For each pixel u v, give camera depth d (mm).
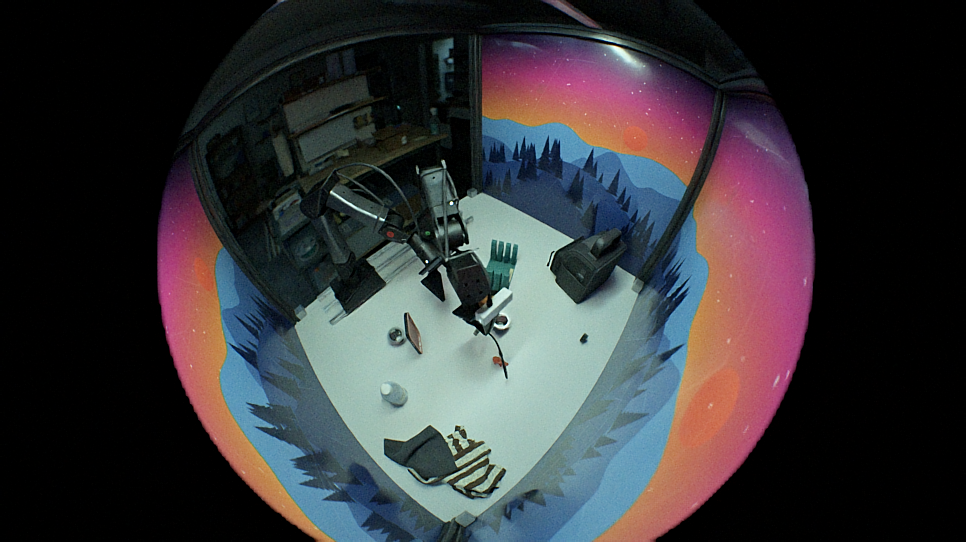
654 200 628
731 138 233
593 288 760
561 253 775
